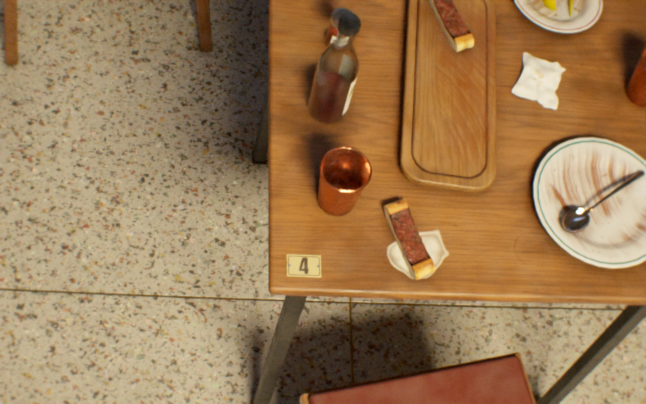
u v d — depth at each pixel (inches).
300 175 65.06
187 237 94.89
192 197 96.76
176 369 89.23
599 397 93.19
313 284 61.90
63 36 102.80
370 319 93.70
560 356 94.51
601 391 93.48
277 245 62.72
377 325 93.53
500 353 93.88
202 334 90.96
